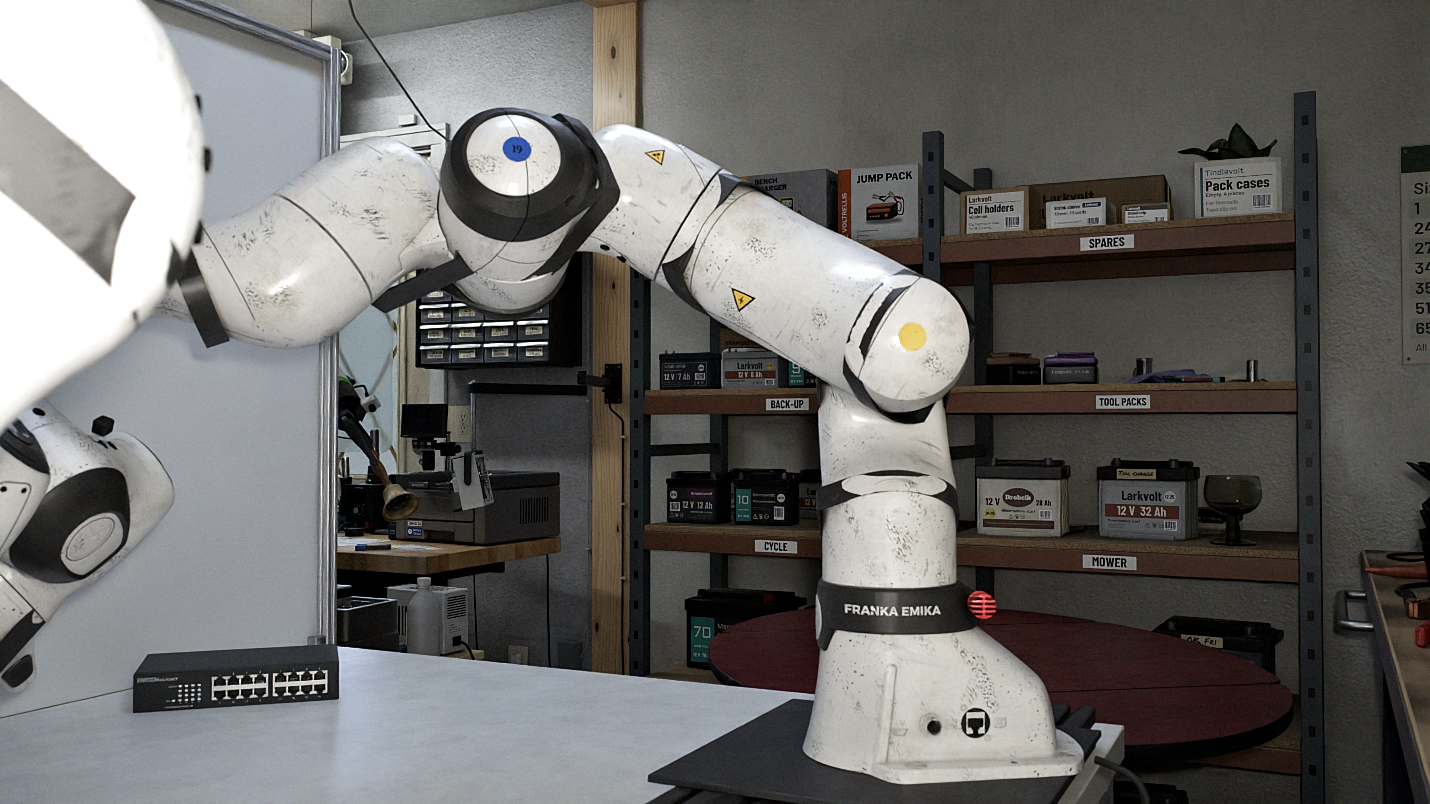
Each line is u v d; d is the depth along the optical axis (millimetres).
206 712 1359
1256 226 2520
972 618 998
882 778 940
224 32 1617
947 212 3315
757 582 3535
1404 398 2837
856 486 989
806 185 3015
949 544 995
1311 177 2478
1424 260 2822
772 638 2223
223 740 1239
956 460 3290
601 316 3760
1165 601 3054
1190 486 2731
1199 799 3010
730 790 924
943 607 976
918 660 962
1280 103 2964
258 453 1662
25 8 257
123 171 266
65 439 841
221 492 1605
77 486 824
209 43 1595
